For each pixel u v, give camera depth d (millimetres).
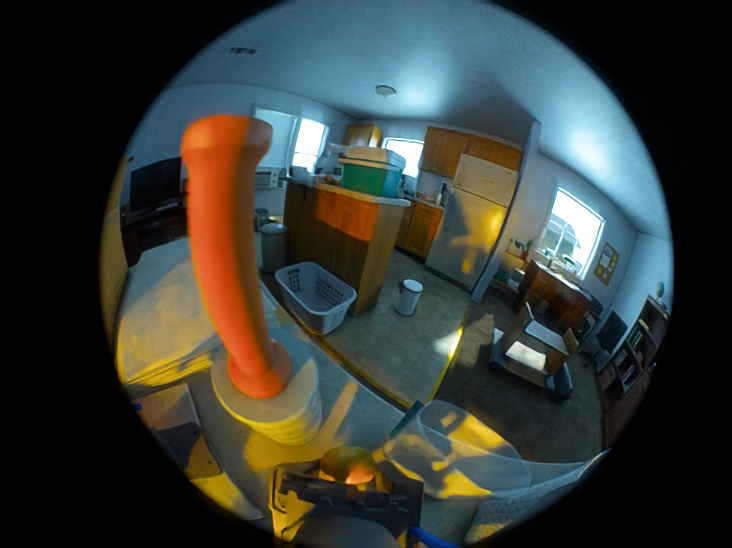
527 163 1285
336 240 1239
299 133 2303
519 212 1519
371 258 1182
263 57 510
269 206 2634
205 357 134
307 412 85
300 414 77
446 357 1193
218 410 98
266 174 2201
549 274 1653
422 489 54
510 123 1379
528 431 585
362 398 198
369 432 156
